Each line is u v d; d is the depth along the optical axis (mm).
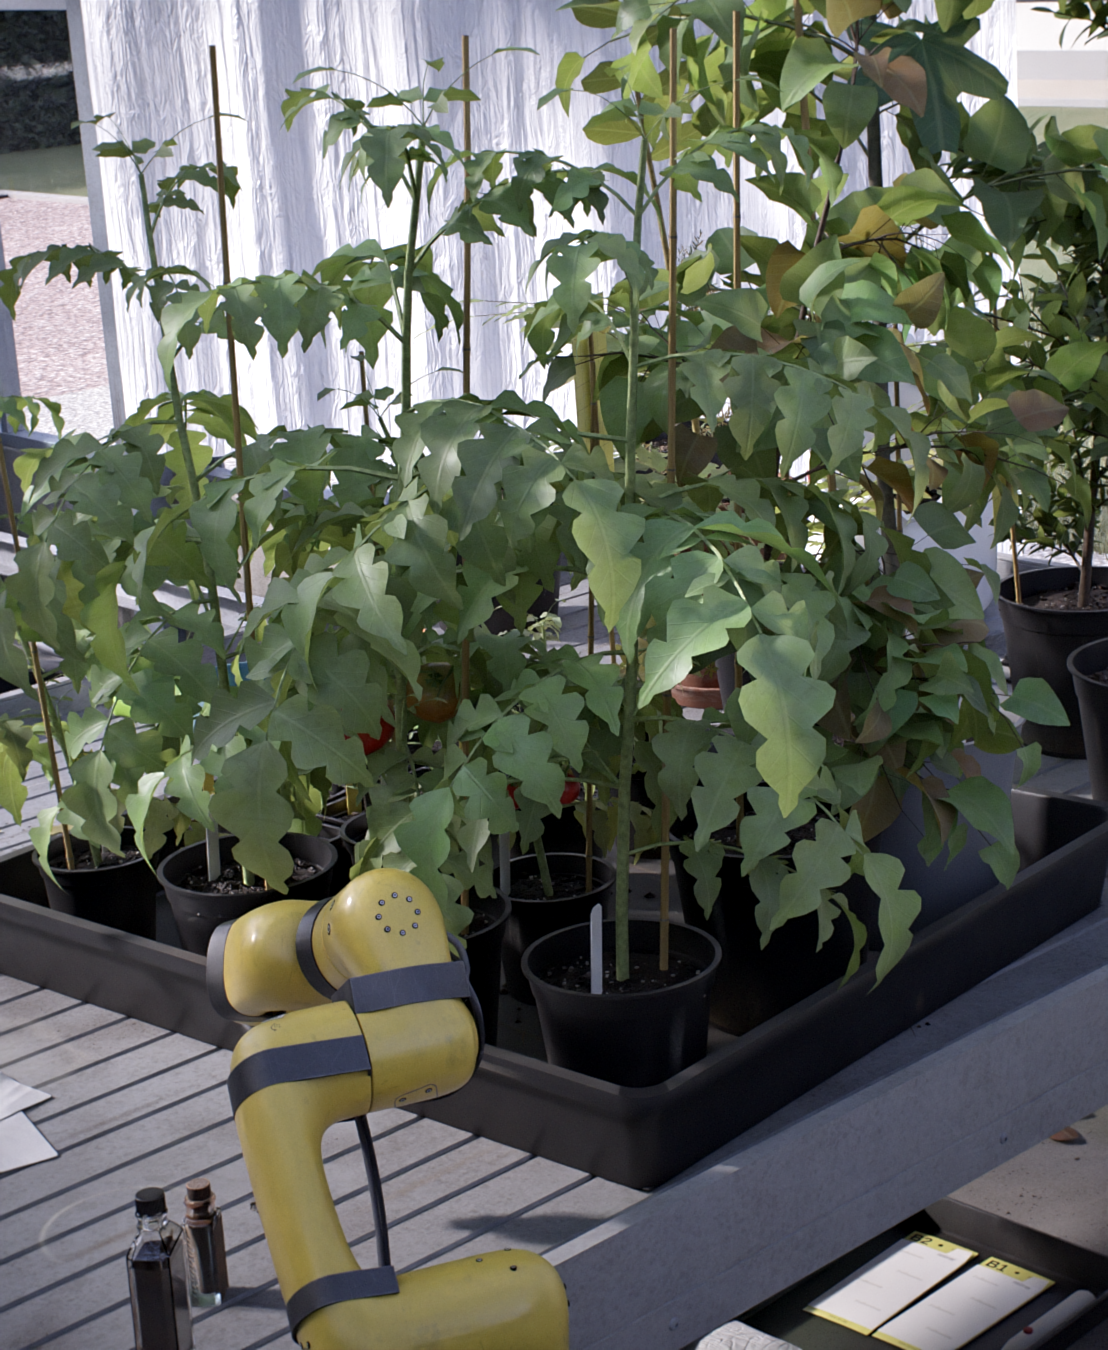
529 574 2195
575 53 2528
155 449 2358
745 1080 2232
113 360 6241
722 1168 2106
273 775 2008
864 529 2174
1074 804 2707
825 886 2024
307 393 5580
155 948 2470
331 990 1940
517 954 2513
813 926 2378
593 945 2199
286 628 2062
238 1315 2022
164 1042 2509
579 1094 2143
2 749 2811
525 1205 2160
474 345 5165
